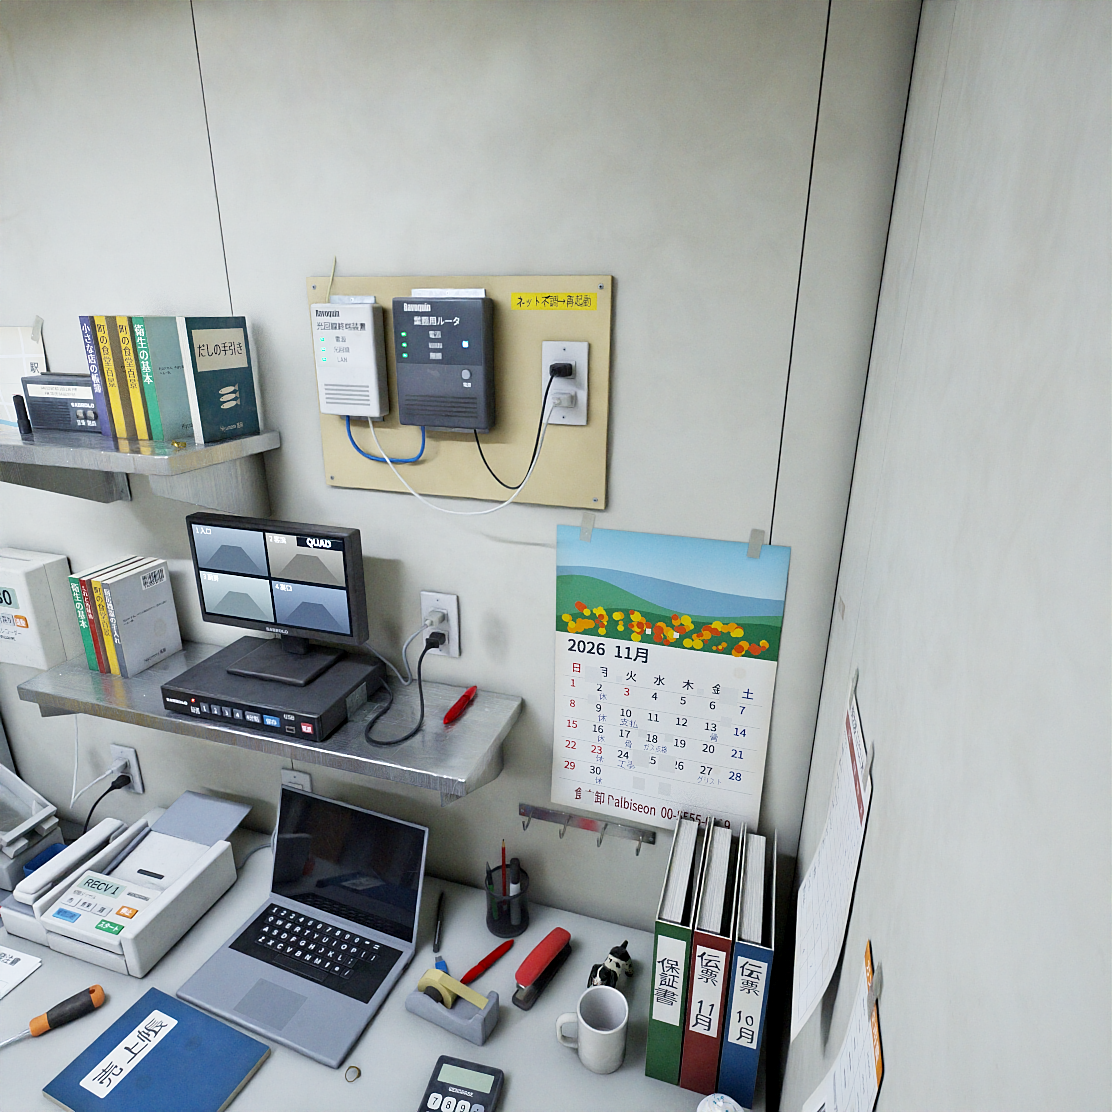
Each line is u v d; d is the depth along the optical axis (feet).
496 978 4.078
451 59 3.220
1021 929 0.882
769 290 3.121
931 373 1.777
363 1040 3.728
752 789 3.856
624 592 3.769
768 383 3.241
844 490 3.285
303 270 3.759
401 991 3.996
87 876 4.371
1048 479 0.952
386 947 4.207
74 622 5.046
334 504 4.159
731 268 3.140
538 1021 3.834
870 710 2.126
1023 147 1.222
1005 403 1.168
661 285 3.249
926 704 1.470
